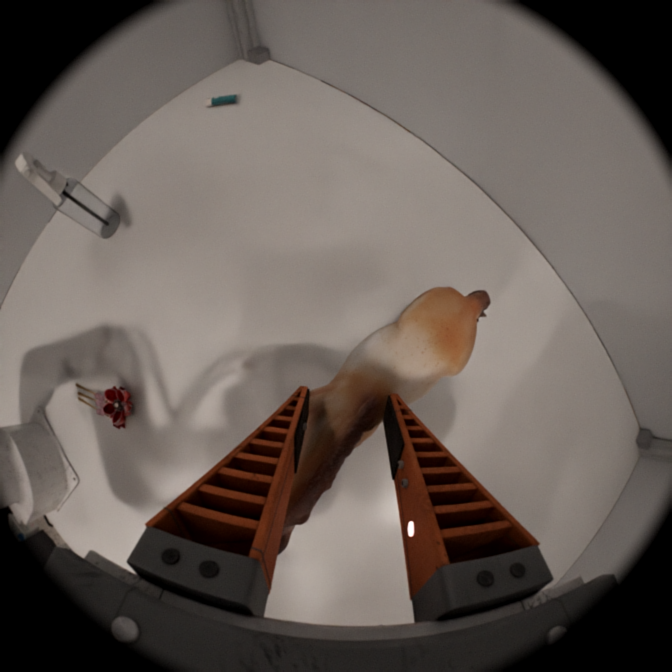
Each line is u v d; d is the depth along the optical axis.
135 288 0.258
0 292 0.226
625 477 0.263
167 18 0.153
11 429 0.164
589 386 0.274
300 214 0.276
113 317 0.252
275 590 0.227
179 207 0.270
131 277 0.259
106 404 0.225
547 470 0.259
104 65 0.152
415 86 0.227
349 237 0.275
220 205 0.273
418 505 0.070
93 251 0.259
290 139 0.287
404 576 0.237
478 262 0.281
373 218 0.279
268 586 0.053
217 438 0.246
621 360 0.261
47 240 0.256
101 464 0.231
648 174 0.100
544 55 0.099
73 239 0.259
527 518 0.250
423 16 0.135
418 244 0.279
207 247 0.267
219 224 0.270
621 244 0.174
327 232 0.275
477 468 0.256
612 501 0.257
